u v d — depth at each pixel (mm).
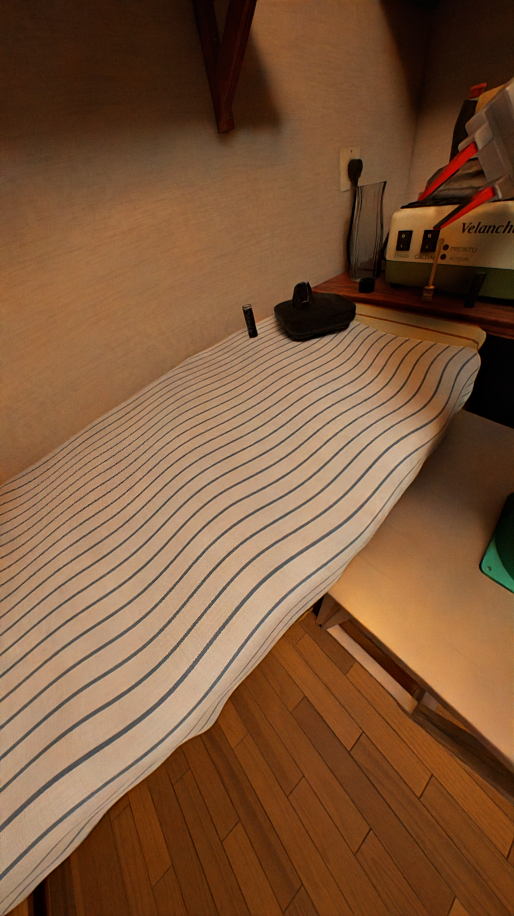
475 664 184
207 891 437
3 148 212
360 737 567
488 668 180
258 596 162
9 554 234
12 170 224
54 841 101
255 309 546
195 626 158
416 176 645
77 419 409
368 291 516
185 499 238
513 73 415
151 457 289
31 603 192
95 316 354
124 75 237
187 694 132
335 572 182
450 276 402
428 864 404
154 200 324
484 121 154
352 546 183
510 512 246
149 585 186
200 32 250
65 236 283
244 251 457
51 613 183
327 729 594
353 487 204
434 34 453
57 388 365
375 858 426
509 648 184
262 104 339
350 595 250
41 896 458
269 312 577
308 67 348
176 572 190
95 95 232
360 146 495
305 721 616
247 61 297
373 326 390
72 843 113
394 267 468
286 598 160
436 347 313
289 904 407
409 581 244
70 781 109
